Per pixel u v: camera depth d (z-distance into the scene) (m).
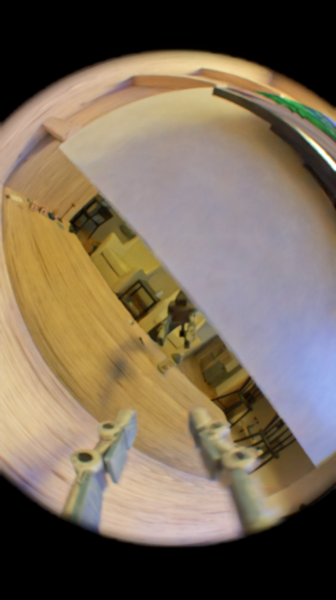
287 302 0.120
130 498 0.075
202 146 0.113
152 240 0.122
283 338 0.123
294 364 0.124
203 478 0.202
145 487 0.114
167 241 0.122
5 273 0.180
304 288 0.119
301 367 0.123
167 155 0.115
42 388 0.150
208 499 0.123
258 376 0.126
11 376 0.106
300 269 0.118
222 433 0.057
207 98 0.098
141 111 0.107
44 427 0.100
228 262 0.121
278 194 0.113
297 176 0.109
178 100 0.102
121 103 0.147
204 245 0.121
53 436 0.100
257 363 0.125
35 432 0.080
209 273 0.122
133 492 0.091
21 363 0.139
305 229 0.114
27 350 0.167
